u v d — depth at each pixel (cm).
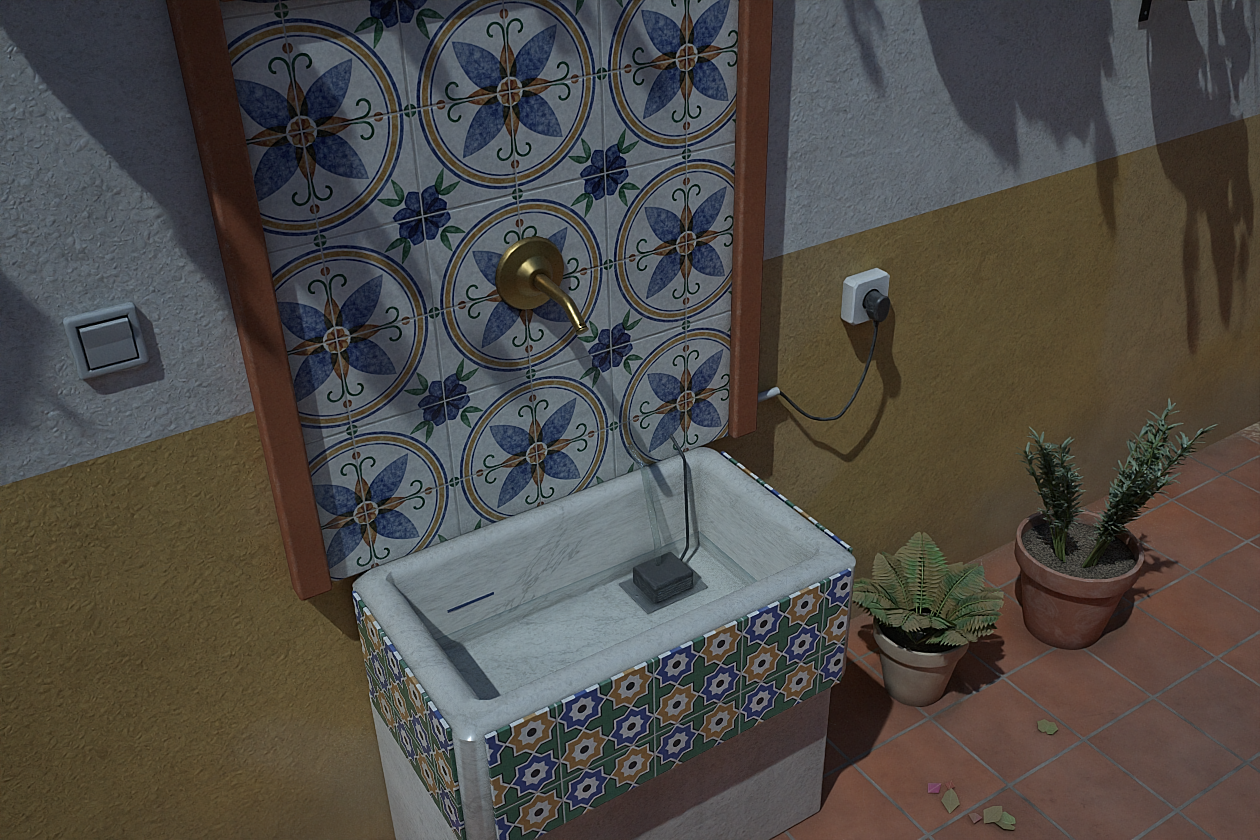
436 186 154.9
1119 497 220.1
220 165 137.0
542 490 187.7
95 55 128.7
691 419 198.8
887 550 250.2
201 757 177.1
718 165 178.6
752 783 194.5
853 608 252.7
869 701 233.2
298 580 167.9
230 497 160.9
